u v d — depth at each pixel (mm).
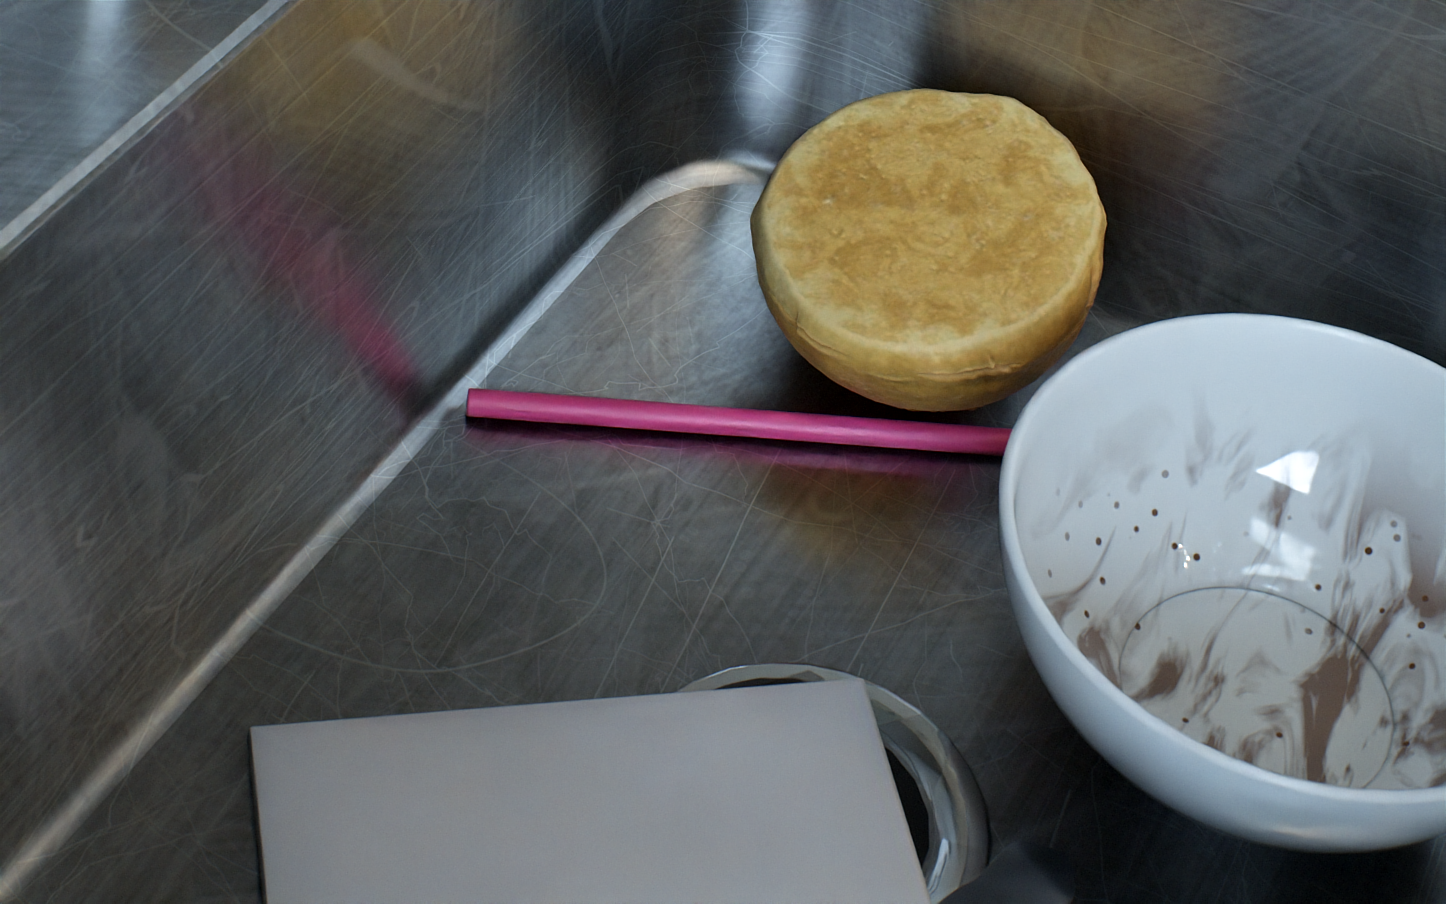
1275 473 813
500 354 848
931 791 756
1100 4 847
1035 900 735
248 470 746
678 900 709
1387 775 764
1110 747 714
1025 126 856
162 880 708
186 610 742
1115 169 870
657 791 733
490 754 736
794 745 750
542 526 804
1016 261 826
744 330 869
